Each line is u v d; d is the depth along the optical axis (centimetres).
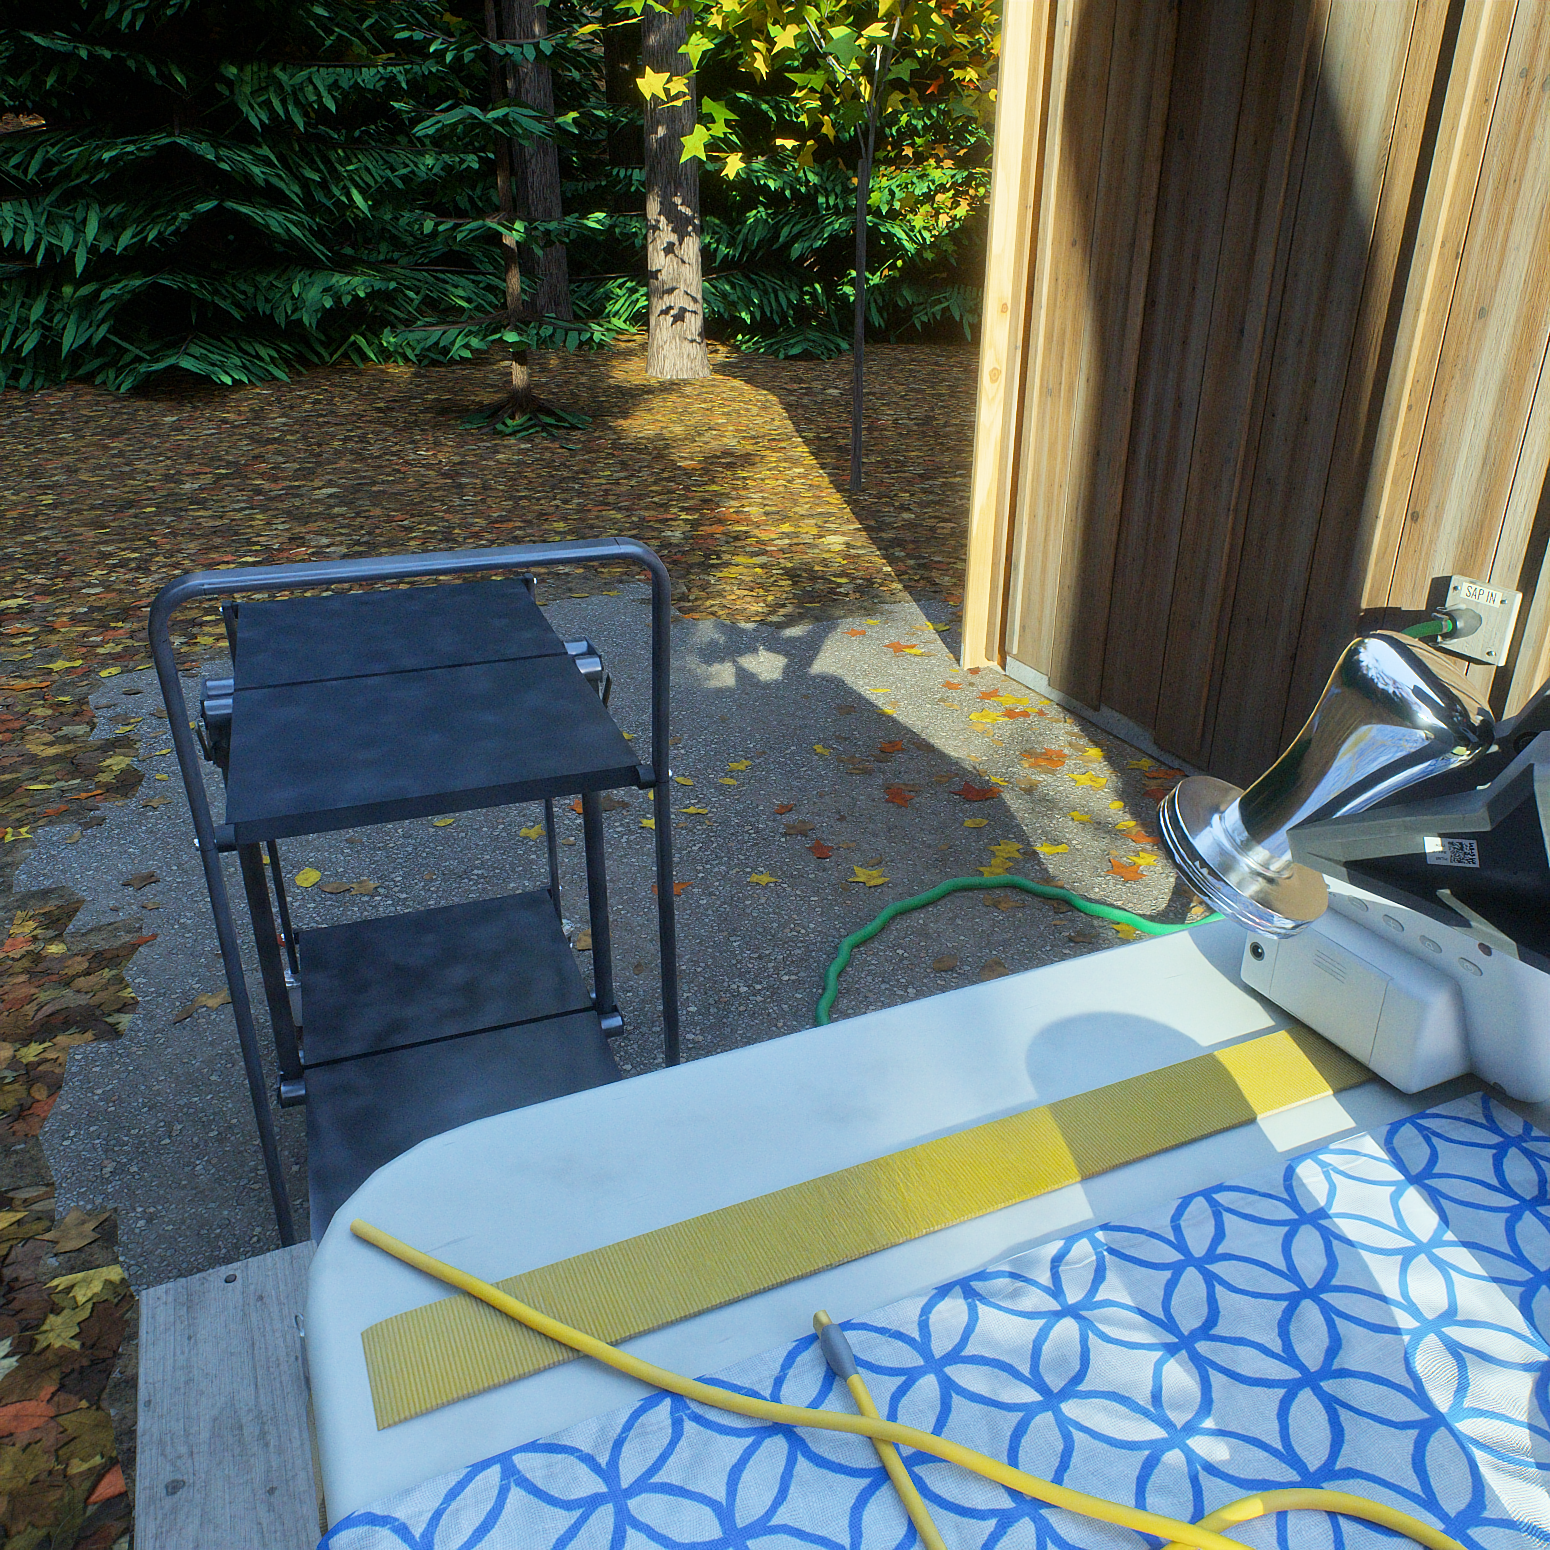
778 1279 41.8
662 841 141.9
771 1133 48.7
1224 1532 34.2
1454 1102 50.2
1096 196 322.1
